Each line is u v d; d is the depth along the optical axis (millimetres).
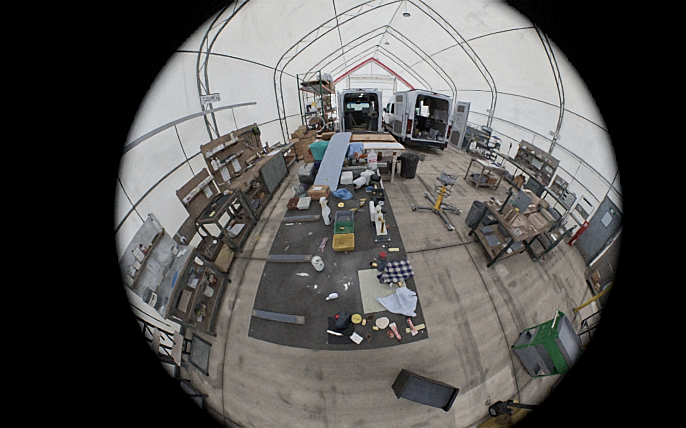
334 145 1930
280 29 1359
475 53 2609
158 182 591
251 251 1977
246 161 2588
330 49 4276
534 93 1876
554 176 2383
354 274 890
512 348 771
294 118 5891
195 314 813
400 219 2594
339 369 945
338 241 1085
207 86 878
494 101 4193
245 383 541
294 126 6042
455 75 5282
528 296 1224
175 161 895
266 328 568
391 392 749
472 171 4563
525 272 1543
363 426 429
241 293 1419
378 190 1569
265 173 2750
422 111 11886
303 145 2263
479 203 2324
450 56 3923
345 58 6552
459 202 3021
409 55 6052
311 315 676
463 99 6319
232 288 1437
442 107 4787
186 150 1084
